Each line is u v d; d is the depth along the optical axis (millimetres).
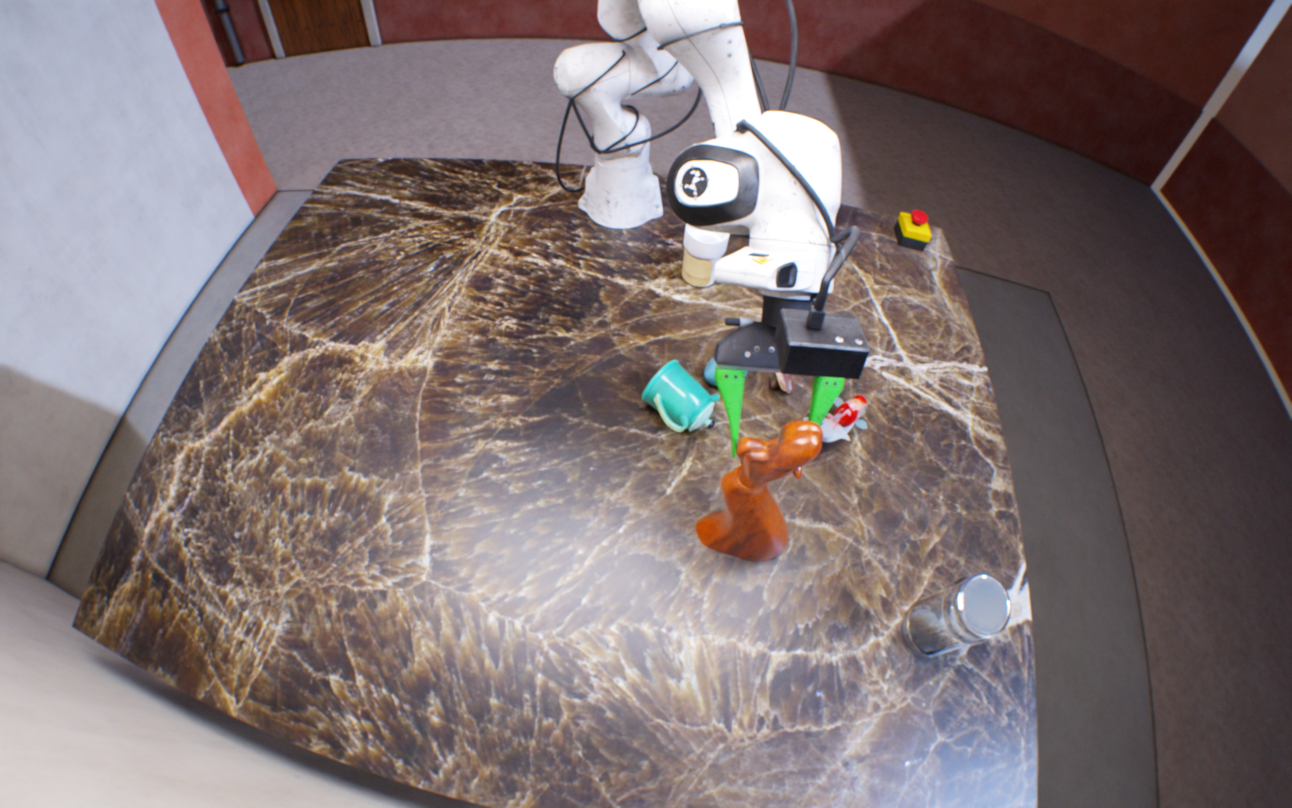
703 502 802
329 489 779
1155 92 2713
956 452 865
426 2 3357
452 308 984
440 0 3345
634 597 723
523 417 866
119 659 782
